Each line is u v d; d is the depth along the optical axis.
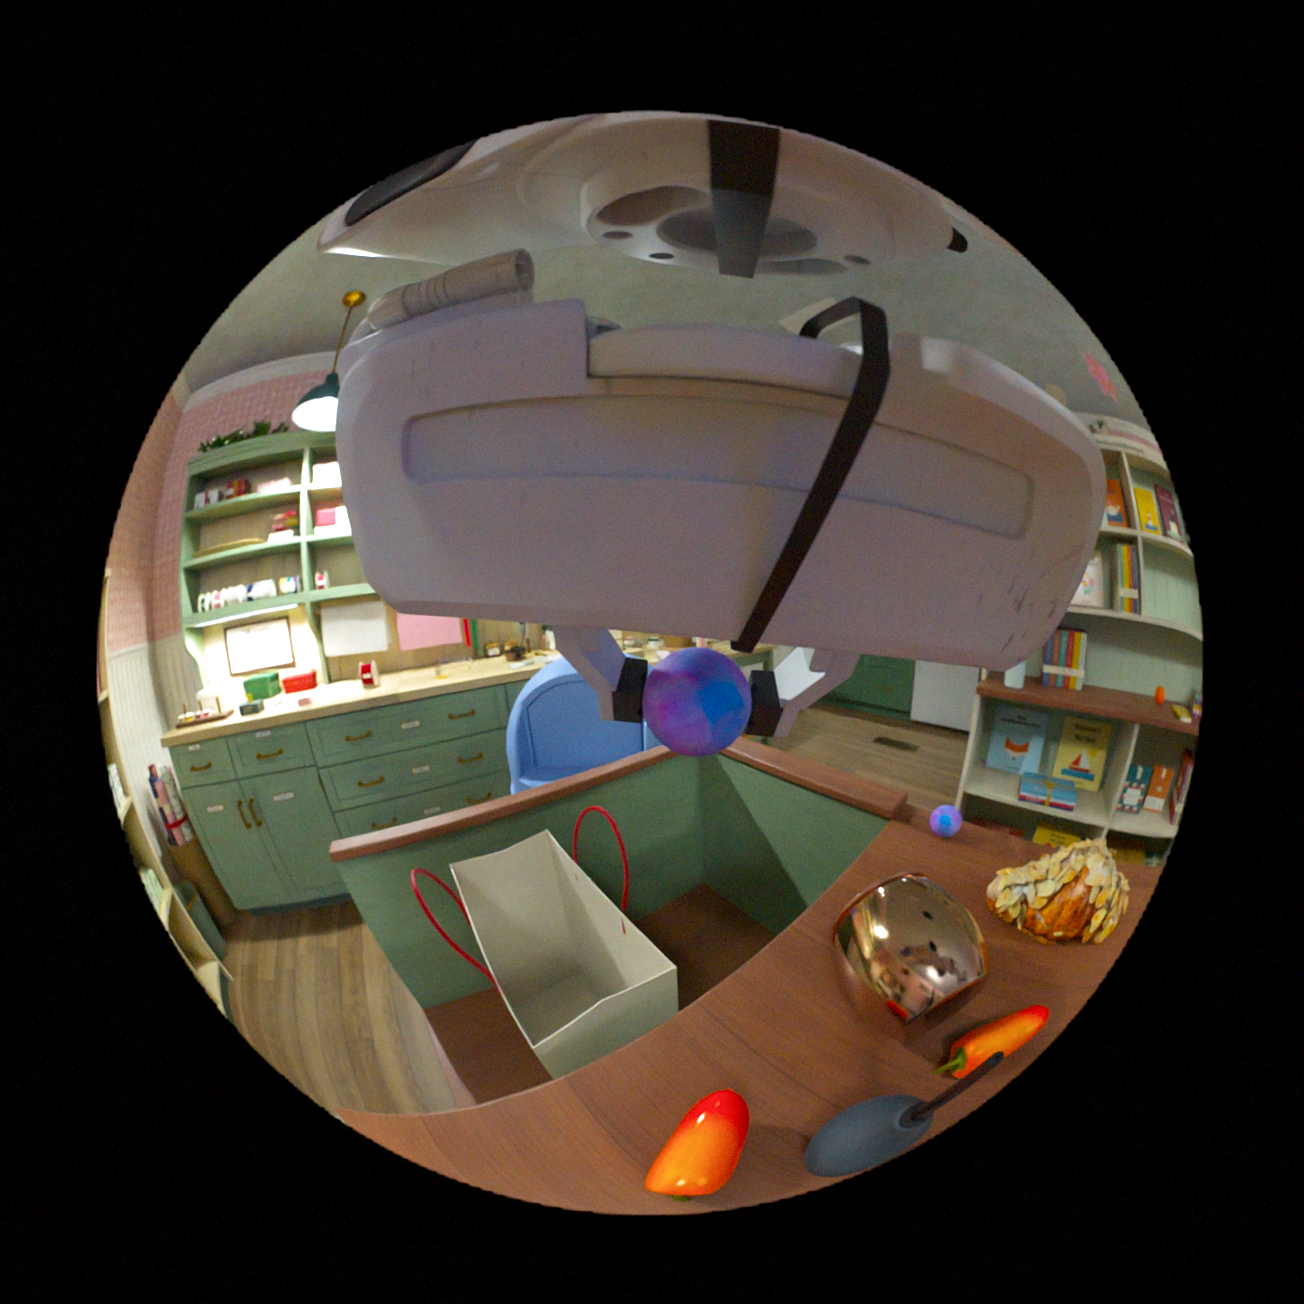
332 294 0.761
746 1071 0.145
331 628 1.383
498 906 0.415
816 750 2.583
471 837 0.438
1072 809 0.748
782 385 0.052
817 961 0.223
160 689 0.882
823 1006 0.183
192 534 0.896
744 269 0.062
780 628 0.086
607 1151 0.091
